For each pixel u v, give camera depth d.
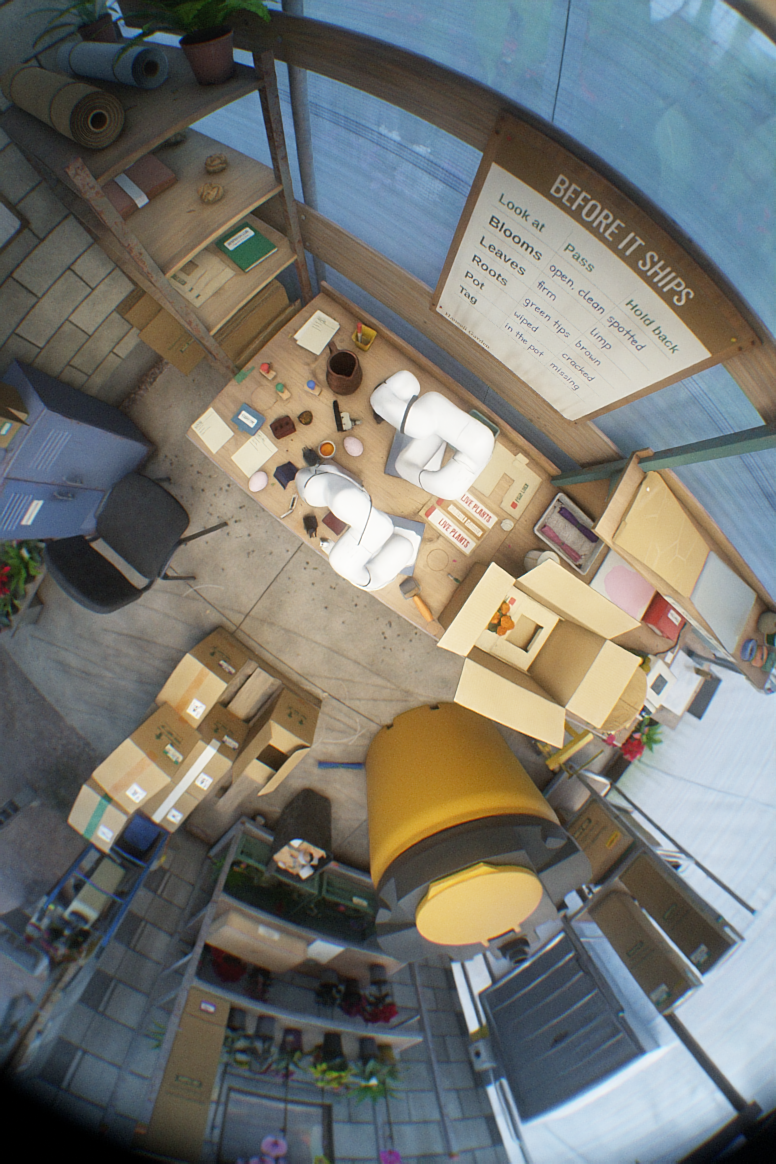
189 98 0.419
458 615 0.796
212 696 1.326
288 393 1.186
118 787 0.845
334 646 1.922
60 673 1.474
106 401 1.700
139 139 0.387
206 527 1.876
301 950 0.804
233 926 0.761
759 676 0.879
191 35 0.335
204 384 1.987
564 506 1.342
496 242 0.654
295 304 1.378
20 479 0.960
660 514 0.835
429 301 1.006
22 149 0.441
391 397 0.754
